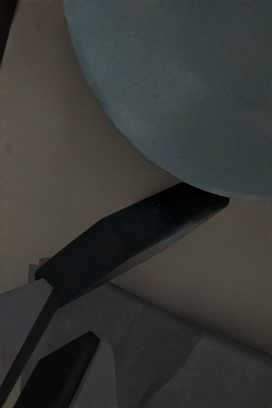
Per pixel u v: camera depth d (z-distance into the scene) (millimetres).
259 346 271
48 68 291
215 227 269
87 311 300
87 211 298
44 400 96
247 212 260
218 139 247
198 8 247
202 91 252
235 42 243
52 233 311
